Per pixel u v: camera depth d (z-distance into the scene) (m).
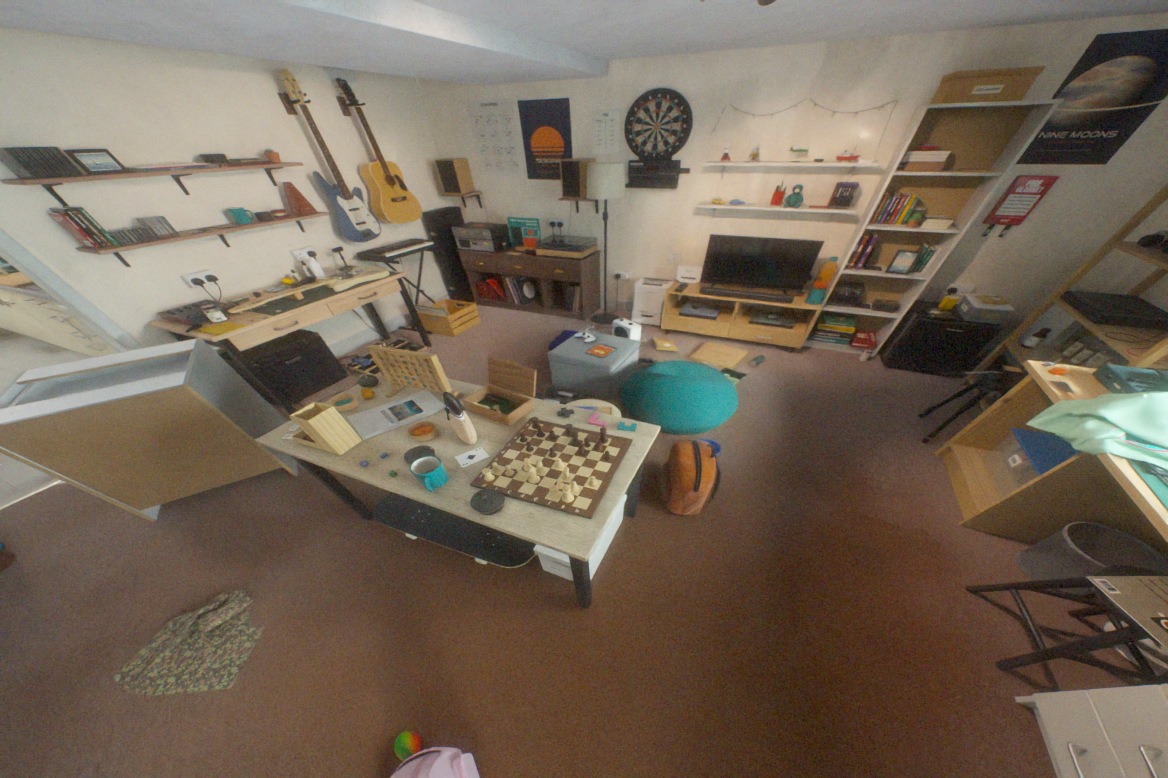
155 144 1.902
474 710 1.186
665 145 2.639
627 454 1.183
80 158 1.654
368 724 1.163
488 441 1.245
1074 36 1.763
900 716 1.155
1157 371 1.327
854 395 2.542
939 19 1.670
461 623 1.399
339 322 3.051
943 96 1.869
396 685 1.244
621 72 2.460
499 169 3.225
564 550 0.914
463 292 3.943
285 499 1.899
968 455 1.892
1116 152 1.964
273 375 2.389
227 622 1.416
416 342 3.322
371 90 2.691
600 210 3.171
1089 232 2.214
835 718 1.155
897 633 1.345
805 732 1.129
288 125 2.344
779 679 1.239
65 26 1.184
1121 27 1.703
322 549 1.662
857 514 1.761
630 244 3.292
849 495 1.853
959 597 1.443
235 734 1.150
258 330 2.073
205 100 2.002
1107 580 1.062
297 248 2.611
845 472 1.976
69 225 1.689
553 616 1.413
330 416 1.128
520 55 1.795
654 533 1.698
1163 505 0.978
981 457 1.879
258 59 2.128
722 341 3.228
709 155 2.614
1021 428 1.774
